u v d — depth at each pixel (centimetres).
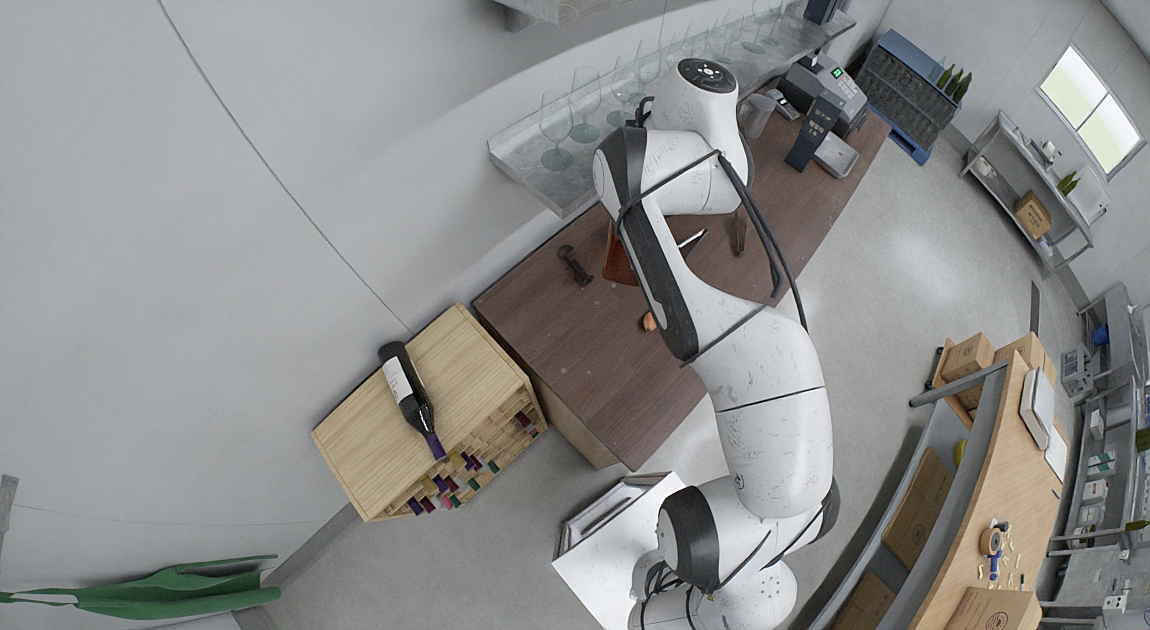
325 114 44.9
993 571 71.2
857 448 180.9
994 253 243.2
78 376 27.8
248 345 59.5
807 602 149.1
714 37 101.2
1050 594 109.0
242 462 75.8
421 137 61.9
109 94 17.3
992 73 204.5
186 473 59.5
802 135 120.9
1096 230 164.6
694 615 41.3
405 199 69.6
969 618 62.7
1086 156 143.4
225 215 41.6
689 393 100.5
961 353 172.5
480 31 53.3
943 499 140.8
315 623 140.2
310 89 40.2
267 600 102.5
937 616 72.3
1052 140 178.0
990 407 113.2
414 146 62.2
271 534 109.6
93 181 20.8
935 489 143.6
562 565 85.4
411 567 158.3
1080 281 209.1
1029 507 81.7
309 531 135.1
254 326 58.4
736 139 37.4
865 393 193.4
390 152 59.2
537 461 181.3
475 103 65.0
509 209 98.0
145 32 16.9
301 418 86.9
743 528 32.5
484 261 106.6
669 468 180.2
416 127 59.5
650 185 36.7
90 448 32.8
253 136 38.0
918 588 87.4
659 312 36.0
